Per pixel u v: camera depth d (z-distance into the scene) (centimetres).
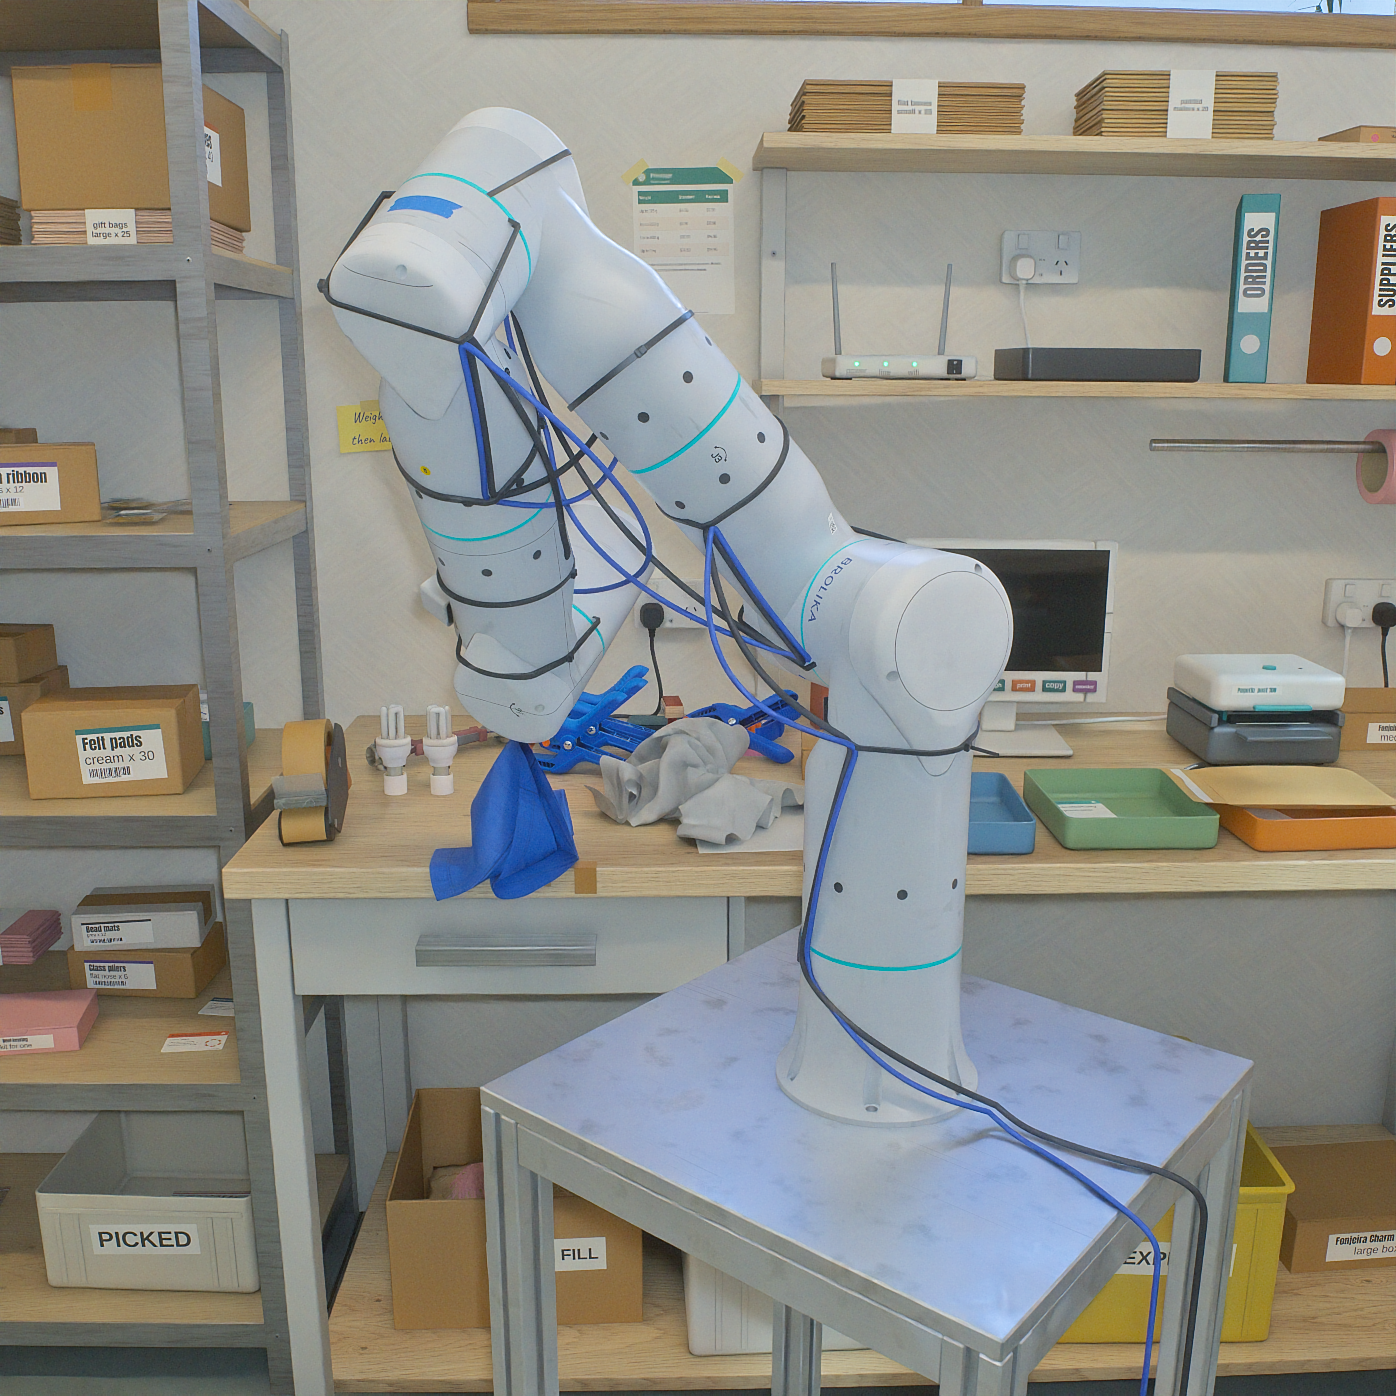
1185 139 178.6
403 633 213.8
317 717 216.0
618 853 153.9
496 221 82.7
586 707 189.9
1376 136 183.2
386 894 149.6
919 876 98.3
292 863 150.4
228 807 172.9
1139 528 212.5
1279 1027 232.9
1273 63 197.1
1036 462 209.9
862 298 203.7
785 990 123.6
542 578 103.1
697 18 192.5
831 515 100.5
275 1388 193.1
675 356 89.4
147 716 178.5
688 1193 93.2
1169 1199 99.0
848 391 183.3
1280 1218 175.8
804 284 203.0
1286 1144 228.1
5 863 221.1
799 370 205.9
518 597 103.1
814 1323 145.8
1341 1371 197.0
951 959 101.9
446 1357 178.5
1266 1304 178.8
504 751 150.0
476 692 111.8
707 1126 101.1
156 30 182.0
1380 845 154.5
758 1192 92.8
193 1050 190.7
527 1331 109.4
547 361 89.9
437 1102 208.0
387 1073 223.5
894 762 96.1
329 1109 232.5
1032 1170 95.2
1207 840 154.5
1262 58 196.9
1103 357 183.9
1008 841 152.6
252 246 200.0
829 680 98.3
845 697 96.3
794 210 200.6
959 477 210.1
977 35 194.2
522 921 153.9
